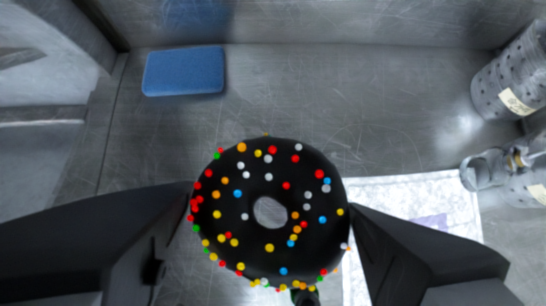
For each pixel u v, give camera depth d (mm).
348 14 347
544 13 366
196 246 240
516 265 277
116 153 268
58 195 233
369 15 353
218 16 320
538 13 378
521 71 291
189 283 219
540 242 296
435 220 293
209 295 217
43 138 342
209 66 325
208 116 318
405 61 411
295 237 77
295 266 73
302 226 81
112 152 267
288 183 87
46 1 207
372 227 77
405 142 345
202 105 323
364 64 394
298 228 80
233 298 220
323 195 89
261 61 369
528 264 279
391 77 391
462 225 293
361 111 356
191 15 309
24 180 313
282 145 95
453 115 378
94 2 274
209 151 297
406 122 359
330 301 234
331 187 92
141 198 59
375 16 356
